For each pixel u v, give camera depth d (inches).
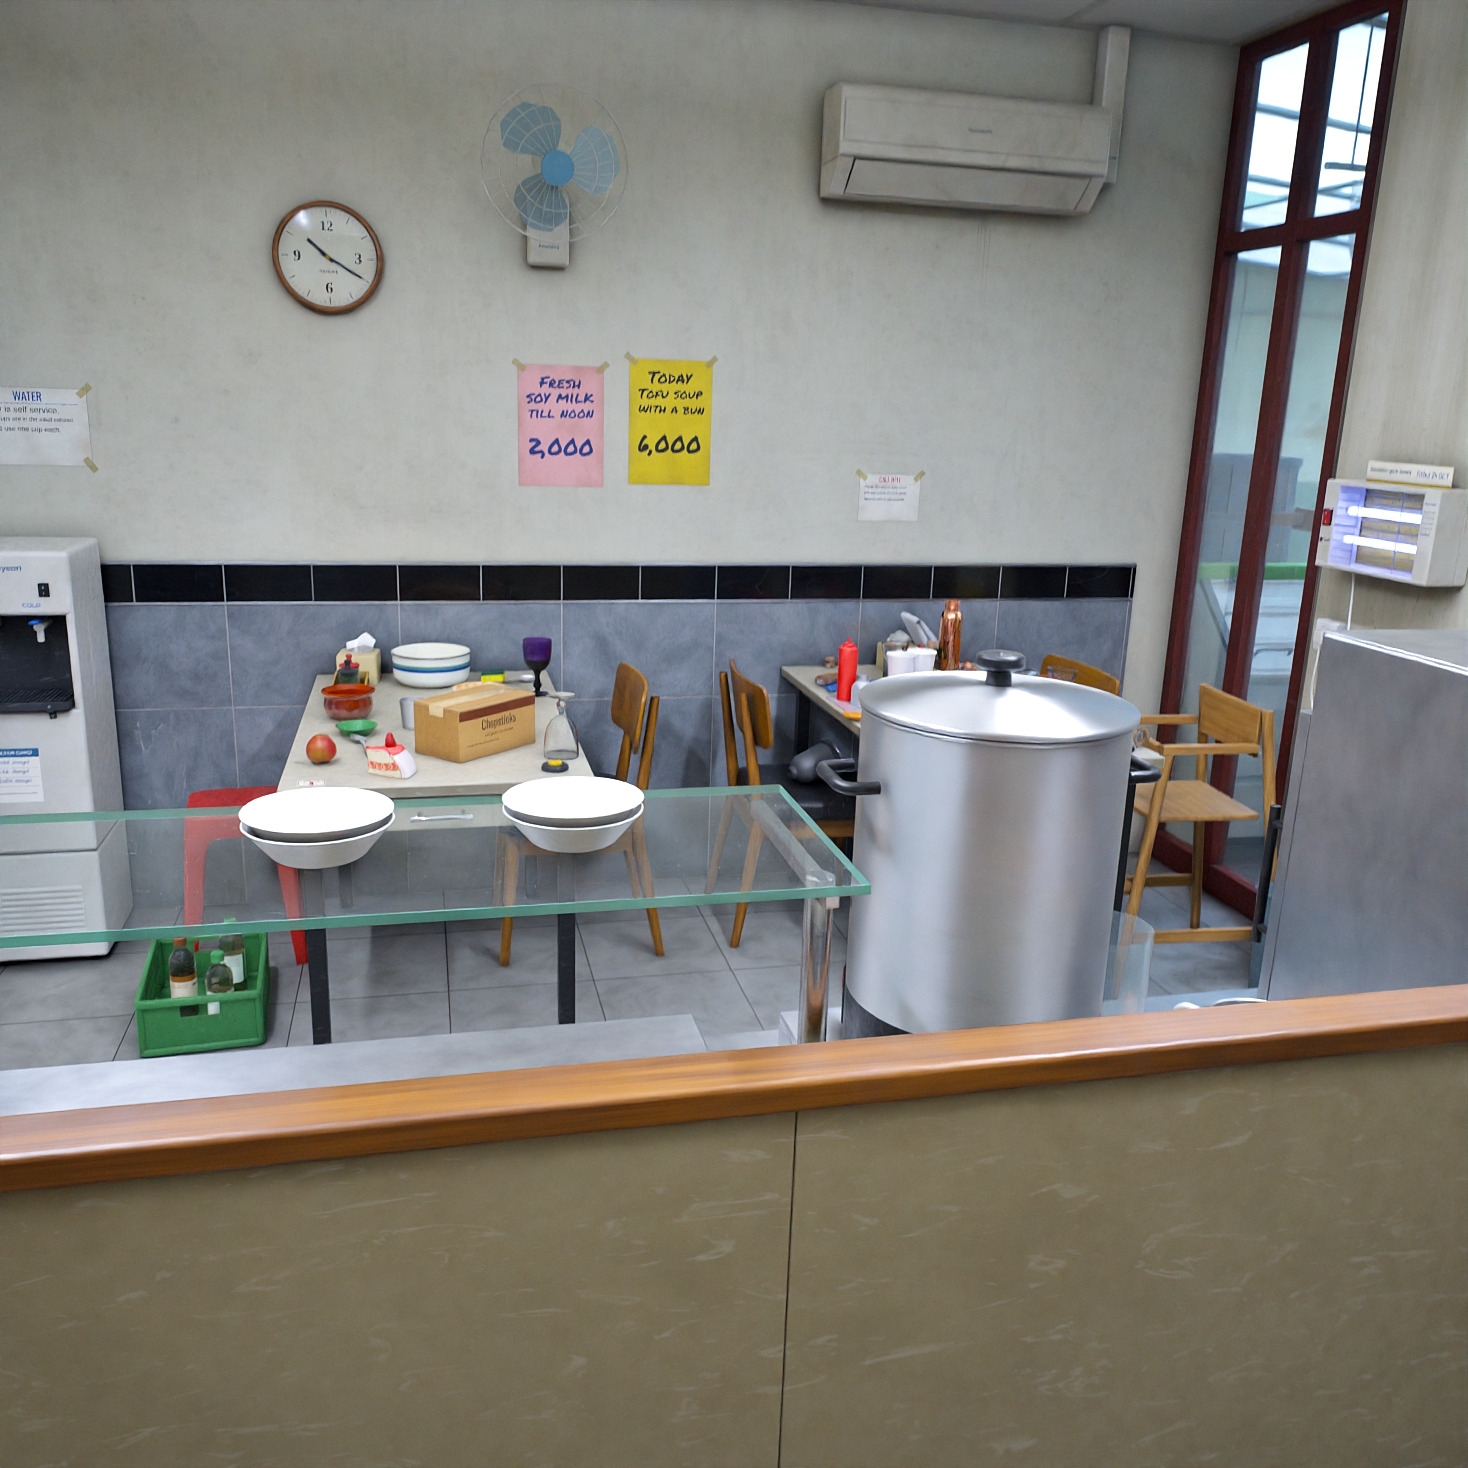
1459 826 46.16
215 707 151.85
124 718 149.75
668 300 152.35
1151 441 171.85
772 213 152.59
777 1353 35.45
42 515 142.45
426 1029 129.03
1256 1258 38.79
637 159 147.48
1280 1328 39.80
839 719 143.99
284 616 151.03
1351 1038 37.11
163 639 148.51
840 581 166.25
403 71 139.54
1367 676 50.45
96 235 136.70
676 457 157.33
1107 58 154.38
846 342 158.68
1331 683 52.47
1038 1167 35.93
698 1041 57.81
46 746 133.99
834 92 145.38
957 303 160.71
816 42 148.79
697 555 161.20
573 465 154.65
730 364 156.02
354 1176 31.05
